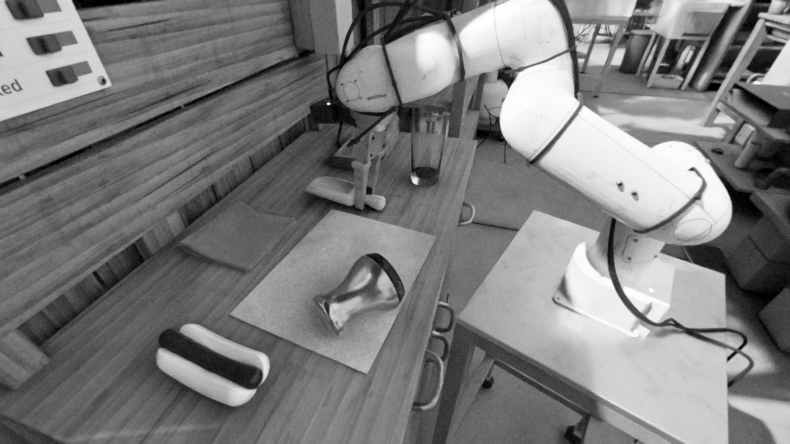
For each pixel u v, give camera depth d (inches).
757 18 149.19
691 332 21.29
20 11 13.02
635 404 18.13
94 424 14.94
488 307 23.26
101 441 14.41
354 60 18.50
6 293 14.56
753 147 80.24
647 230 15.06
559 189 91.99
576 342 21.08
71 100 15.52
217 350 16.24
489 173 99.24
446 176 31.49
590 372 19.55
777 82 91.05
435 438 34.58
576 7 133.89
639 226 15.22
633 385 18.93
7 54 13.04
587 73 182.00
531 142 14.86
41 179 15.00
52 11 14.08
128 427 14.83
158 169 20.32
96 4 19.83
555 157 14.73
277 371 16.76
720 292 24.05
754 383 49.91
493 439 44.54
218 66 23.19
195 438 14.45
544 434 44.93
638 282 20.84
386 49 17.32
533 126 14.48
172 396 15.86
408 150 35.84
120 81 17.38
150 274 22.07
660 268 21.86
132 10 17.30
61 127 15.35
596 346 20.85
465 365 24.91
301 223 26.15
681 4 140.58
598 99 148.99
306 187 30.27
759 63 157.47
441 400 29.77
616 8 130.40
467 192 91.38
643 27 243.84
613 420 18.91
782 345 53.39
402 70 17.18
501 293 24.22
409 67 16.98
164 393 15.98
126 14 17.07
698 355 20.30
